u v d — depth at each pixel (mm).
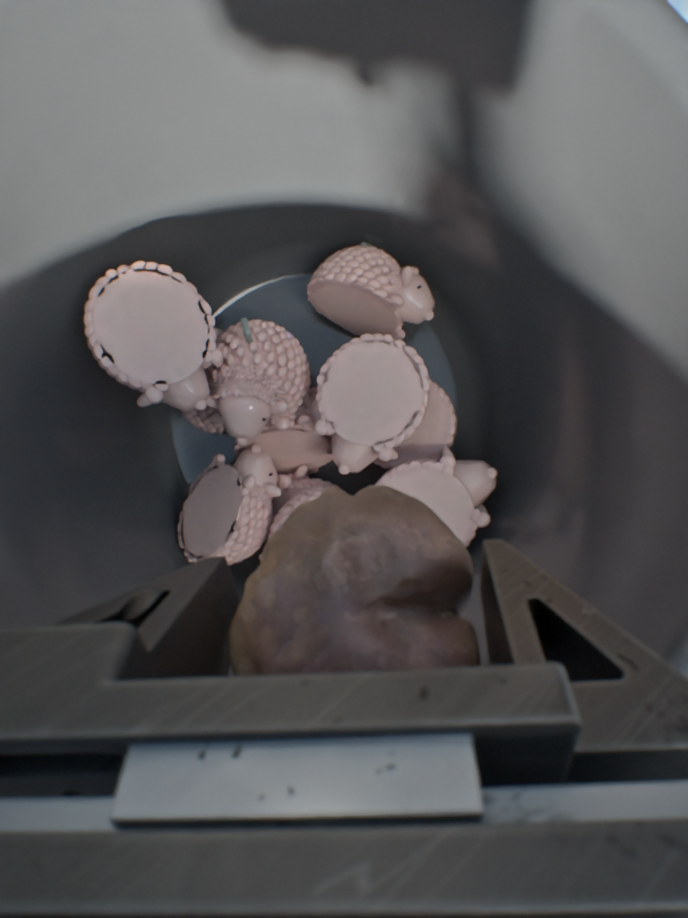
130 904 53
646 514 235
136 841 57
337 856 54
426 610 121
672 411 231
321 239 394
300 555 118
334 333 418
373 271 349
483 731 64
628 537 240
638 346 248
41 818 67
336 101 267
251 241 382
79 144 243
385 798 60
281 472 405
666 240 217
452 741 64
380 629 113
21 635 79
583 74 204
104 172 264
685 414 224
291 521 126
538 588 108
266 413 331
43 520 278
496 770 70
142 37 217
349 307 375
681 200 204
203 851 56
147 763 66
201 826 62
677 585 207
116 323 290
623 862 51
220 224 350
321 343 418
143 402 315
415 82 246
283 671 109
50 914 53
